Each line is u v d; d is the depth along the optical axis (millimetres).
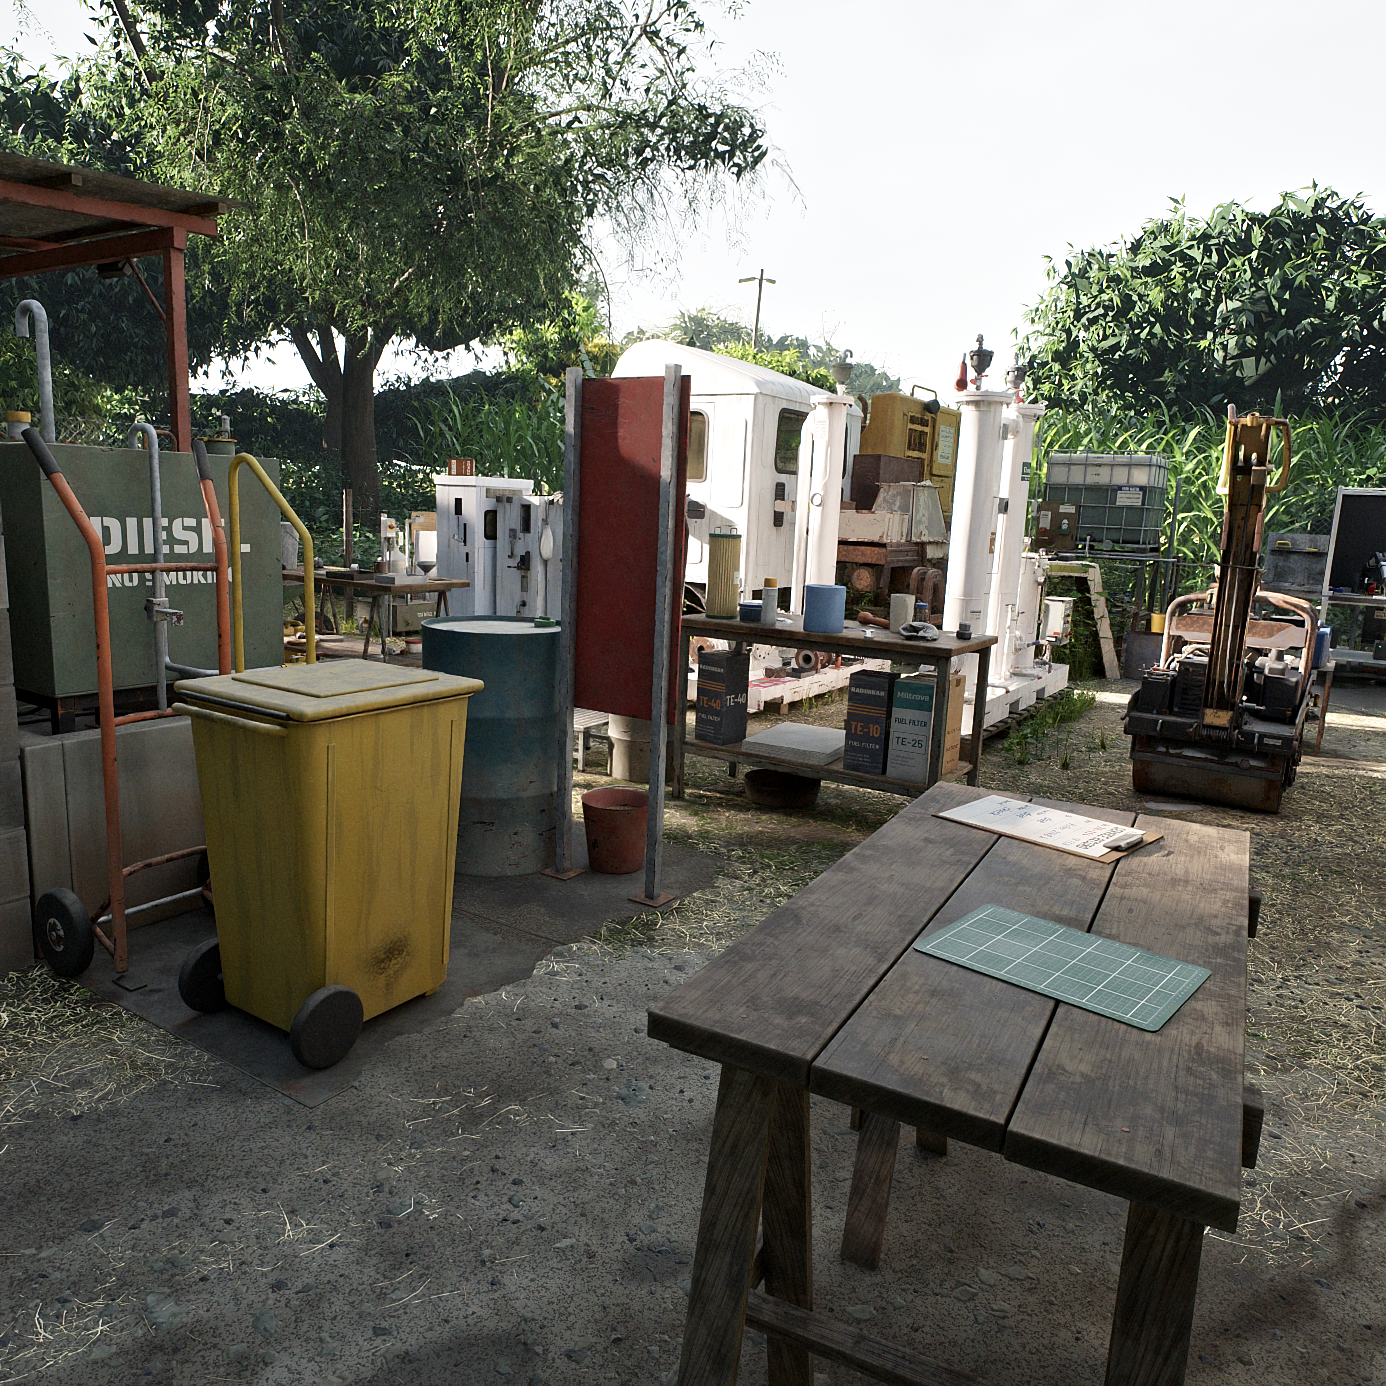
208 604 3588
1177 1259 1056
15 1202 1967
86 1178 2043
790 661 7748
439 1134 2233
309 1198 2014
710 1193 1271
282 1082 2392
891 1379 1285
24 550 3190
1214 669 4845
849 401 7903
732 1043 1085
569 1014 2771
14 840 2838
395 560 9819
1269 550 11100
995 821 1873
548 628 3954
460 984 2908
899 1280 1867
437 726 2609
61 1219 1928
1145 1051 1091
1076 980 1246
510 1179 2096
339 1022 2459
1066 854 1722
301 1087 2376
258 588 3742
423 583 6395
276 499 3077
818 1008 1153
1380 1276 1931
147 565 2765
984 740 6393
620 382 3409
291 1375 1612
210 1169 2086
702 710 4784
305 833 2352
